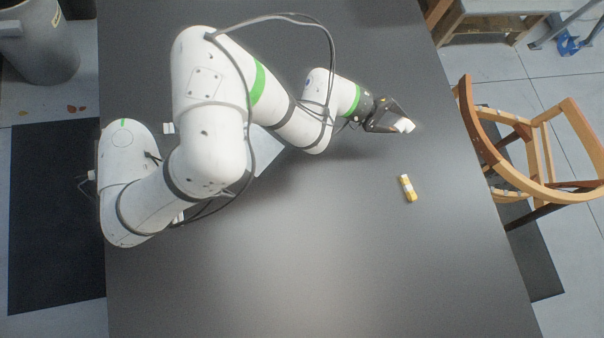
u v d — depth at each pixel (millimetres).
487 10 2203
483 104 2522
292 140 967
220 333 1064
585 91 2773
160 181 670
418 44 1602
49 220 1751
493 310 1246
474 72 2616
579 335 2071
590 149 1721
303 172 1289
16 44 1647
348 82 1074
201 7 1451
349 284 1184
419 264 1253
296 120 908
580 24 3044
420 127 1451
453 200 1365
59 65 1884
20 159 1821
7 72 1968
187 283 1094
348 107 1074
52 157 1854
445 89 1543
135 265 1083
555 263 2204
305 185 1274
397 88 1496
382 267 1225
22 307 1606
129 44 1333
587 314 2127
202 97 605
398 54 1560
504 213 2251
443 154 1428
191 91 611
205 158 583
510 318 1248
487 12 2211
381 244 1252
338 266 1198
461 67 2608
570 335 2061
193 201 667
